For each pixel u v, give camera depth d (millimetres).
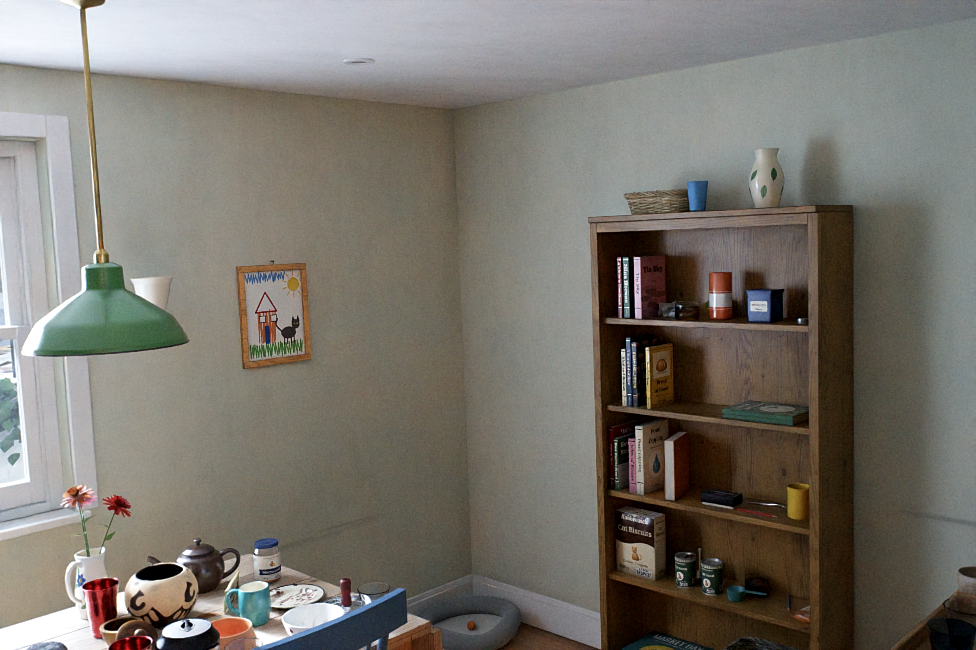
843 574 3051
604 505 3485
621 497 3458
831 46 3016
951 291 2836
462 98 3912
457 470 4333
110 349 2035
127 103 3143
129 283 3172
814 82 3066
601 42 2872
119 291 2160
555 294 3912
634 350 3382
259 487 3572
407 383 4091
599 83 3655
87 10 2264
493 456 4256
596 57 3113
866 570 3101
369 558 3976
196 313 3355
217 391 3427
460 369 4322
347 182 3814
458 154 4227
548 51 2981
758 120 3214
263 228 3540
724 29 2751
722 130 3311
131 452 3201
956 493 2881
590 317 3797
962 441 2855
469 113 4156
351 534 3901
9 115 2861
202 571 2621
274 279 3573
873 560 3082
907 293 2926
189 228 3322
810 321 2859
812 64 3065
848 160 3013
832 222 2887
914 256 2900
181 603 2408
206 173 3361
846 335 2994
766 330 2994
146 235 3209
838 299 2940
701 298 3395
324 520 3798
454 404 4303
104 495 3139
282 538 3656
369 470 3957
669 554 3599
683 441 3390
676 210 3233
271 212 3562
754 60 3203
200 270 3359
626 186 3615
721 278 3174
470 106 4147
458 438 4330
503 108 4014
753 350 3272
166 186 3254
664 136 3477
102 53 2760
